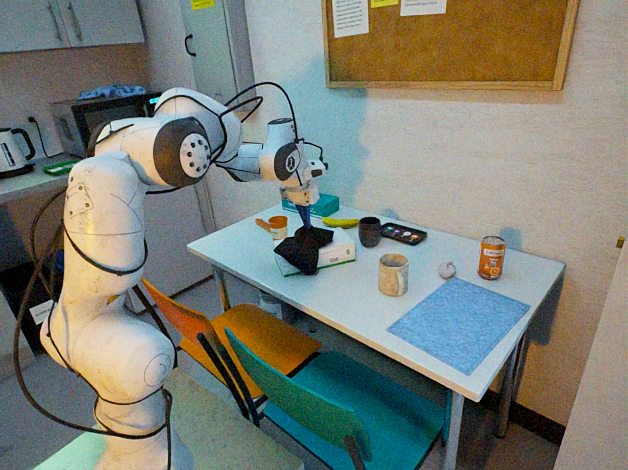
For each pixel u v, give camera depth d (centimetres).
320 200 161.1
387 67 132.2
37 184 178.2
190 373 190.0
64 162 203.9
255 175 99.2
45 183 180.3
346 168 163.3
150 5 217.3
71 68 229.4
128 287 60.7
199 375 188.3
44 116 225.8
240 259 134.4
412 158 140.1
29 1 182.9
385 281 106.7
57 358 62.1
